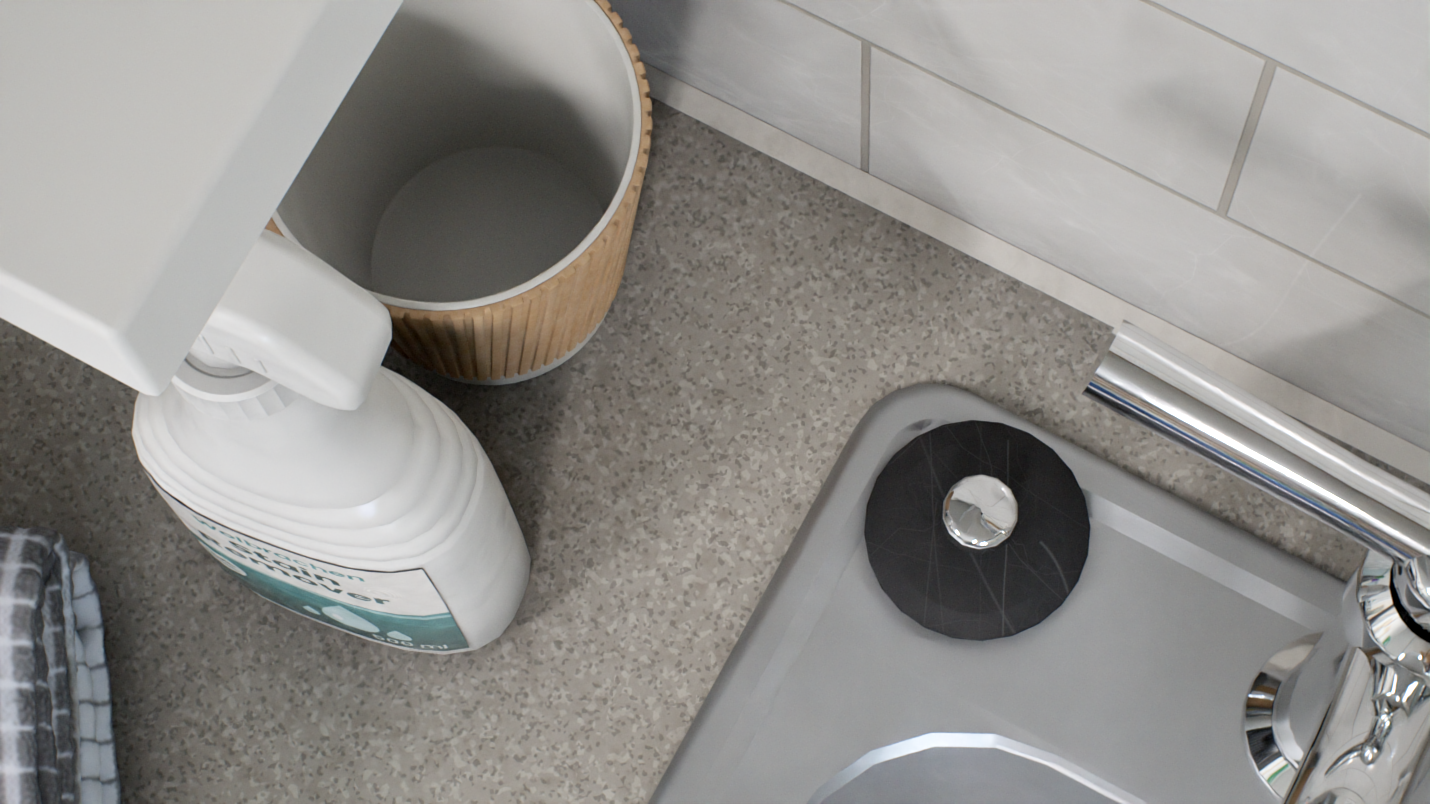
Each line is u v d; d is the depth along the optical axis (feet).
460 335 2.607
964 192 2.836
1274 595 2.805
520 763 2.801
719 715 2.793
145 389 1.078
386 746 2.810
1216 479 2.848
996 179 2.764
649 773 2.794
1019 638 2.807
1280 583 2.806
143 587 2.860
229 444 2.349
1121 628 2.806
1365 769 2.190
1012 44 2.473
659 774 2.794
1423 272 2.464
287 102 1.062
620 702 2.813
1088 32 2.377
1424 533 2.140
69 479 2.891
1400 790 2.199
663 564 2.847
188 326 1.077
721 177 2.948
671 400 2.889
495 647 2.832
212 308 1.090
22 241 1.031
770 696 2.800
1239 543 2.818
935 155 2.788
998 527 2.736
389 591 2.568
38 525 2.880
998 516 2.738
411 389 2.467
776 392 2.887
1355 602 2.266
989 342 2.893
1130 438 2.862
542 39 2.734
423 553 2.489
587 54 2.691
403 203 2.941
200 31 1.049
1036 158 2.669
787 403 2.884
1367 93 2.225
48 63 1.048
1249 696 2.766
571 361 2.904
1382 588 2.241
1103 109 2.497
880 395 2.883
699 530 2.854
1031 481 2.816
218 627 2.847
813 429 2.876
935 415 2.862
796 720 2.794
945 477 2.819
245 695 2.828
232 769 2.810
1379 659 2.266
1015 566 2.795
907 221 2.927
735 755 2.786
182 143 1.038
